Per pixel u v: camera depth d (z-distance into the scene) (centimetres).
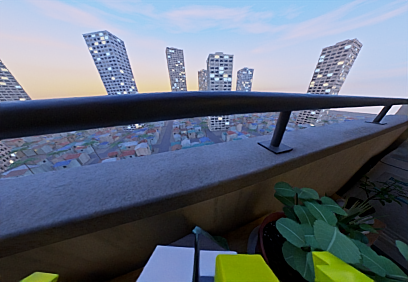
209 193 14.4
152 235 17.3
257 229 25.2
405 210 50.5
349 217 35.5
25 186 13.4
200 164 18.1
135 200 11.6
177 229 19.0
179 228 19.1
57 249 11.9
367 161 65.4
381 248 59.7
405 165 49.3
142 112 10.2
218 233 27.7
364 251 9.7
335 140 25.6
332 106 21.3
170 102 10.7
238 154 20.8
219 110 13.0
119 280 18.6
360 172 81.5
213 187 14.0
